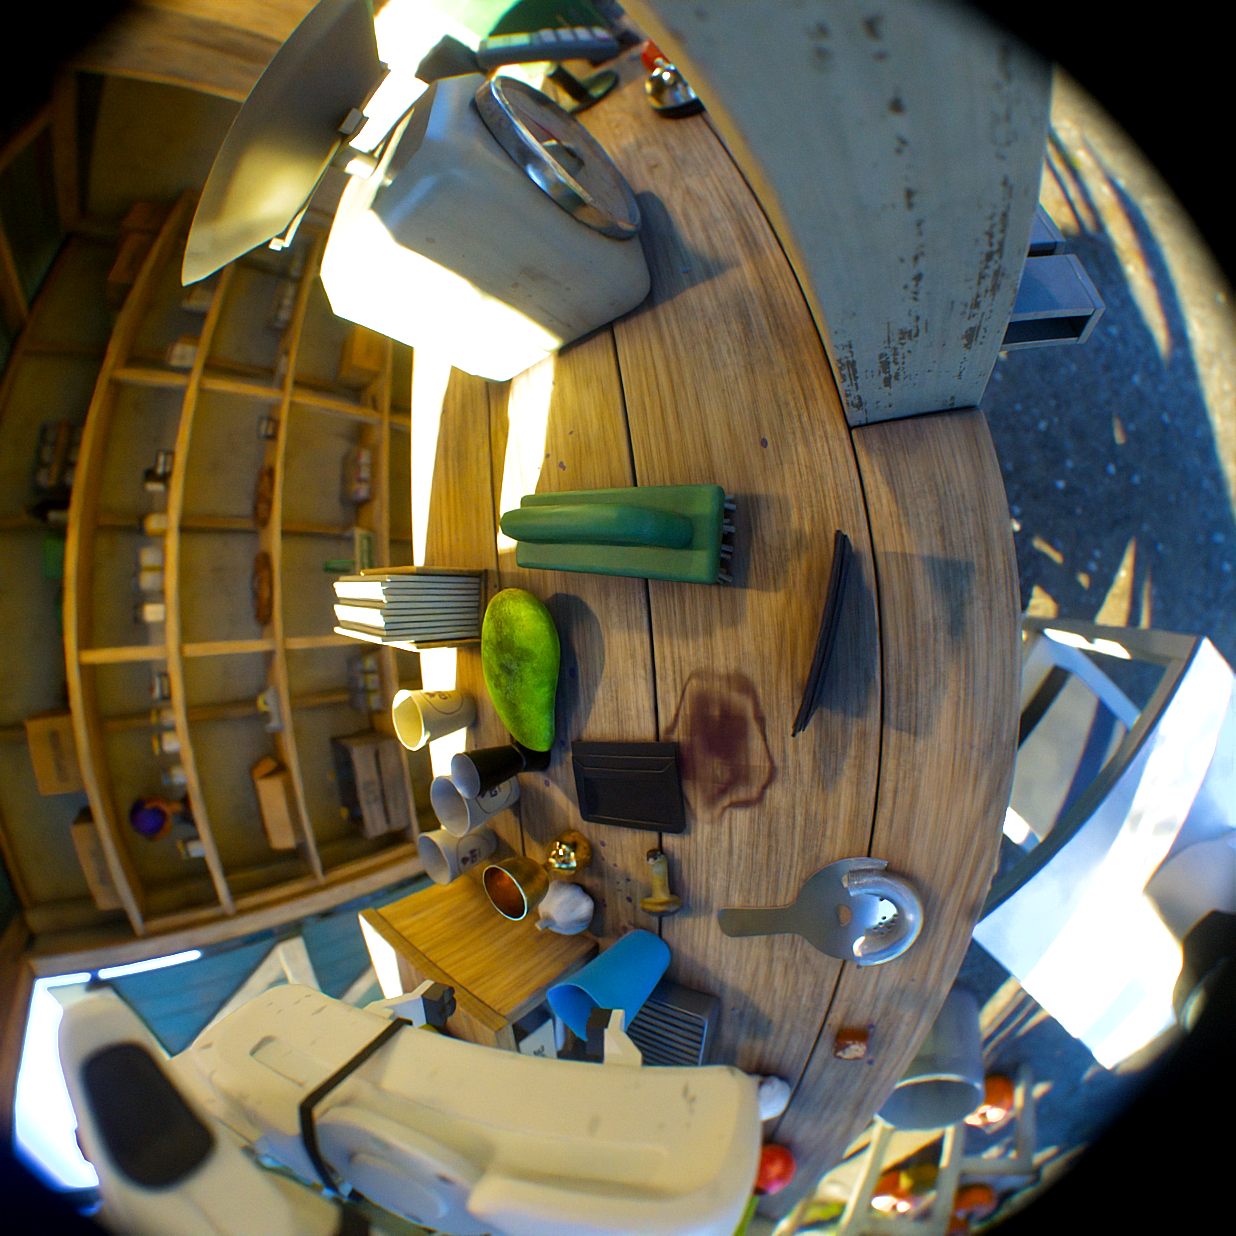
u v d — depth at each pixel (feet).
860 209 0.207
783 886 0.793
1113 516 1.339
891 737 0.659
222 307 4.201
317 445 5.587
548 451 1.224
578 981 0.814
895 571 0.652
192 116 1.490
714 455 0.889
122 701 3.478
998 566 0.509
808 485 0.755
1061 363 1.409
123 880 2.451
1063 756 1.227
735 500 0.866
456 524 1.542
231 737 4.496
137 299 2.620
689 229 0.836
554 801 1.270
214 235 0.435
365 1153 0.165
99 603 3.330
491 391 1.391
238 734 4.572
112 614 3.457
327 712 5.551
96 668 3.259
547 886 1.012
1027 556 1.946
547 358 1.208
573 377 1.144
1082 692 1.170
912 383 0.489
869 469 0.667
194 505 4.268
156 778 3.669
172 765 3.856
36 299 1.927
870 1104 0.484
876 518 0.669
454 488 1.546
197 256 0.461
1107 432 1.246
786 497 0.790
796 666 0.795
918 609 0.624
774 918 0.795
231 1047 0.251
